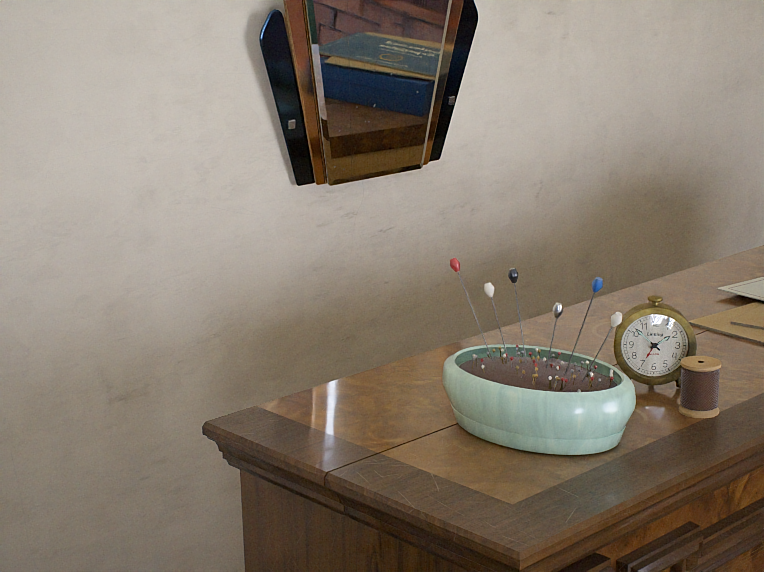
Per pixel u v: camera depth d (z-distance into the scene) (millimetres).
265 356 1960
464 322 2244
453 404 1266
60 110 1663
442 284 2191
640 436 1245
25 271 1670
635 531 1212
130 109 1731
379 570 1203
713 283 1754
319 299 2012
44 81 1642
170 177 1792
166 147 1779
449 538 1073
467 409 1239
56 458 1748
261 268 1926
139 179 1759
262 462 1266
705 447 1216
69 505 1775
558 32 2277
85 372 1755
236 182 1868
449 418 1300
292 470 1210
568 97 2325
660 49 2480
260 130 1881
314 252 1989
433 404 1338
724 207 2720
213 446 1923
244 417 1314
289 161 1926
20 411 1700
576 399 1177
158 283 1808
